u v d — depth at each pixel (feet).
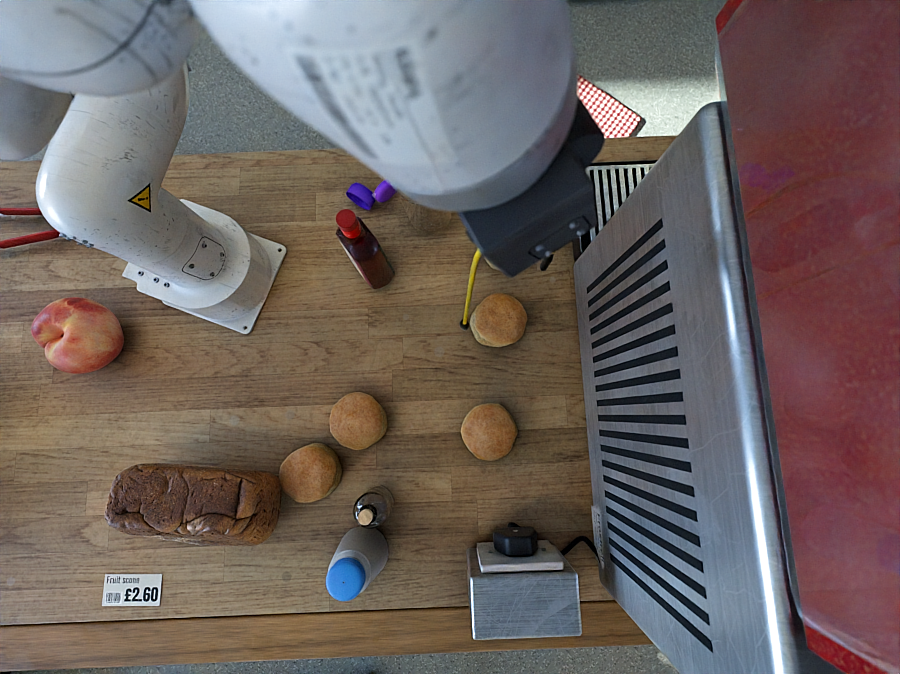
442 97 0.326
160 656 1.888
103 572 1.939
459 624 1.902
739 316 0.899
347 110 0.339
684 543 1.120
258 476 1.757
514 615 1.572
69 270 2.143
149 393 2.053
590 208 0.639
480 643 1.890
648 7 5.739
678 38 5.671
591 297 1.763
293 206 2.186
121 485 1.667
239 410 2.040
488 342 2.032
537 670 4.590
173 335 2.093
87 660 1.887
